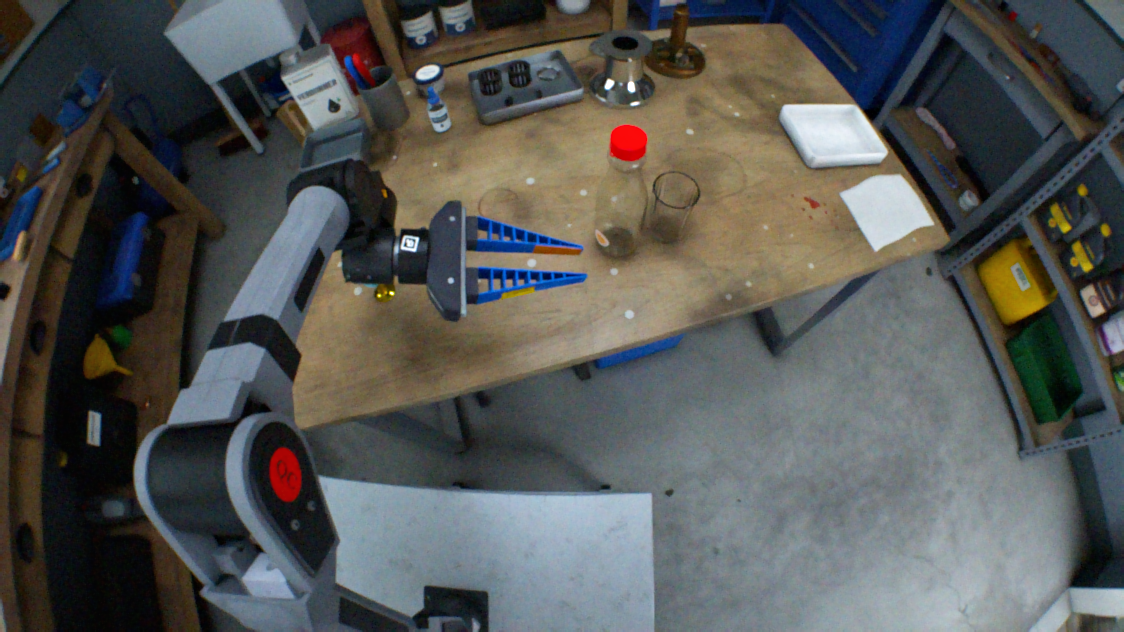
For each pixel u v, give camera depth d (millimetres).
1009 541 1061
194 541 158
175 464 144
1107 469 943
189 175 1856
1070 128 773
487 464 1290
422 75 780
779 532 1179
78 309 1136
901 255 656
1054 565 975
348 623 202
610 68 739
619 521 485
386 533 476
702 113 783
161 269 1320
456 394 593
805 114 780
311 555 171
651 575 457
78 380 1073
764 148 748
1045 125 891
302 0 1483
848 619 1037
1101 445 987
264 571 178
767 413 1336
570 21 1809
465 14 1698
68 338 1058
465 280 445
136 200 1440
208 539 168
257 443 158
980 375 1345
